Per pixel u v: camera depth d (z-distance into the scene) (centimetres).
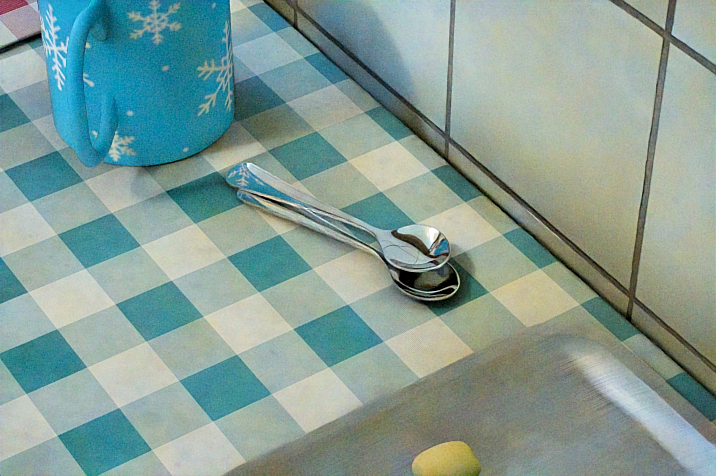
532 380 79.7
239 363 81.0
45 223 88.3
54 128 94.2
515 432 77.4
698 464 75.6
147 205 89.4
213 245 87.1
